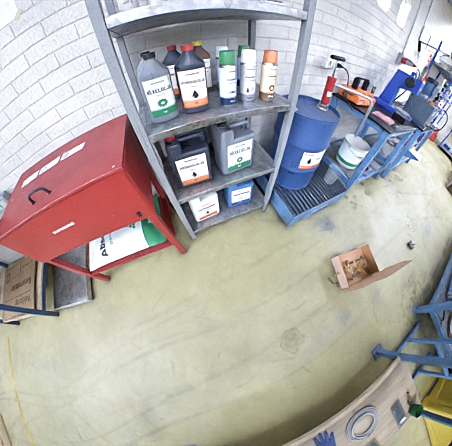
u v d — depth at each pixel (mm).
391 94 853
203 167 758
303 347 792
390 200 1340
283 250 1147
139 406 578
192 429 515
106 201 482
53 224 422
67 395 499
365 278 921
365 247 1048
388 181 1487
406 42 556
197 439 471
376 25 483
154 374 720
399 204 1308
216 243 1197
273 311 934
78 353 720
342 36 591
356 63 790
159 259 1141
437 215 1193
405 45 586
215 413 588
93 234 572
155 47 478
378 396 375
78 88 452
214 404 624
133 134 654
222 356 799
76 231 510
